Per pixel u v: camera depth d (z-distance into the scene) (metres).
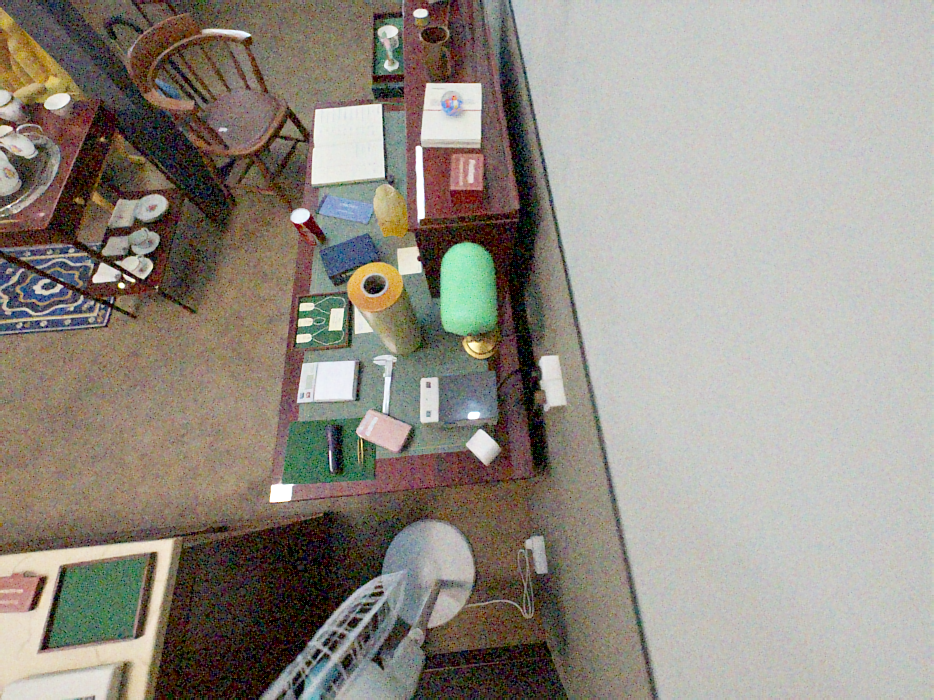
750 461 0.269
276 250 2.120
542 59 0.745
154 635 0.711
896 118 0.163
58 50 1.434
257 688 1.025
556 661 1.221
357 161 1.329
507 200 0.834
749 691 0.291
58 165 1.376
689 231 0.317
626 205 0.430
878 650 0.190
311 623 1.360
